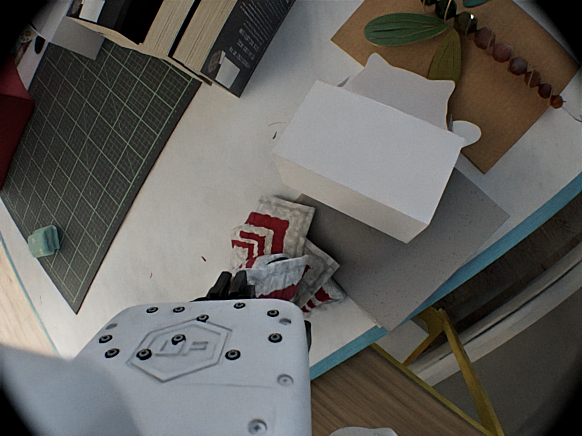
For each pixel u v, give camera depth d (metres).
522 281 1.069
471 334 1.042
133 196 0.490
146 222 0.489
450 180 0.326
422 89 0.320
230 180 0.432
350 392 0.505
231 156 0.428
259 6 0.326
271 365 0.101
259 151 0.413
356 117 0.279
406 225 0.268
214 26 0.304
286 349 0.111
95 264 0.537
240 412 0.081
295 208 0.381
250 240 0.390
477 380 0.666
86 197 0.530
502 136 0.315
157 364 0.102
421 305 0.363
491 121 0.317
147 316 0.136
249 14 0.322
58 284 0.584
